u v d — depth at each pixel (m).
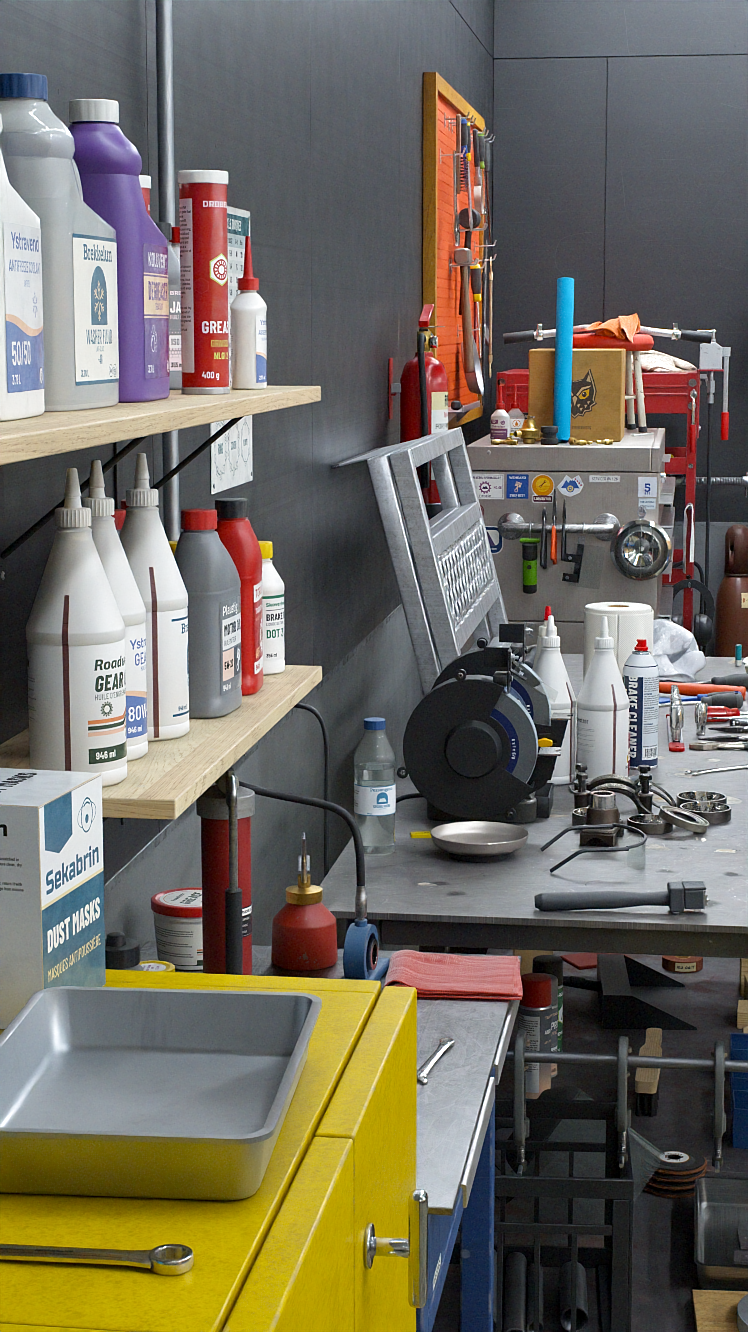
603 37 7.403
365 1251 1.640
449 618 4.115
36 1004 1.719
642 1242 3.620
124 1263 1.349
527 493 5.696
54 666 2.010
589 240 7.512
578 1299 3.300
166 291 2.214
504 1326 3.265
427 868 3.249
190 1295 1.314
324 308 4.167
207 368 2.362
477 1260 2.797
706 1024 4.750
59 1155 1.451
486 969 2.717
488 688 3.436
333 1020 1.834
